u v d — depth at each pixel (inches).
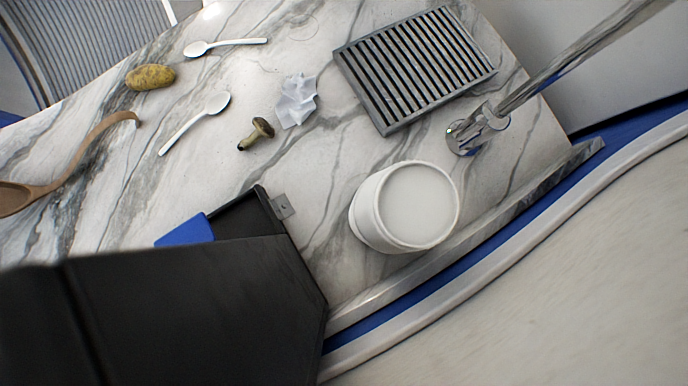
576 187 10.76
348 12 18.05
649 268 5.18
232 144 16.87
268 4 18.22
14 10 58.34
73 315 2.21
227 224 15.70
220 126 17.03
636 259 5.56
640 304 4.57
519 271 8.71
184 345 3.35
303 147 16.81
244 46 17.76
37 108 53.66
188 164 16.74
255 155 16.77
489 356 5.77
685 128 9.99
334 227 16.20
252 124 17.02
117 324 2.52
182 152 16.84
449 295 9.52
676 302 4.35
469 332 7.28
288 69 17.48
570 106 20.37
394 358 8.28
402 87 16.27
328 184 16.52
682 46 13.41
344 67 16.44
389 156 16.70
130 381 2.31
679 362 3.66
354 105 17.12
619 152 11.05
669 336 3.96
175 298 3.79
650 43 14.11
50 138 17.12
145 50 17.93
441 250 14.35
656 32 13.79
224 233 15.64
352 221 11.70
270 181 16.56
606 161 11.06
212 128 17.02
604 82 16.85
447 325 8.43
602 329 4.52
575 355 4.36
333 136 16.88
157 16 57.86
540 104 17.15
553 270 7.32
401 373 7.22
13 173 16.78
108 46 56.98
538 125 16.95
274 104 17.17
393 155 16.71
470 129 11.61
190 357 3.31
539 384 4.26
